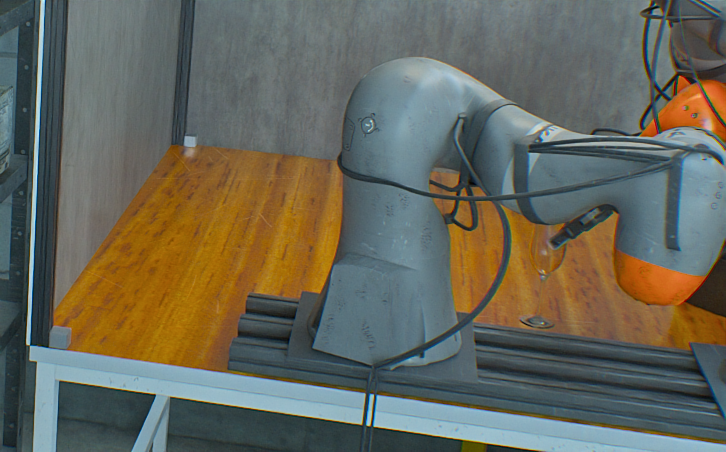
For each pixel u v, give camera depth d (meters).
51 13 2.014
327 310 2.062
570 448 2.029
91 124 2.424
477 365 2.140
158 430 3.553
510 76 3.178
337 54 3.248
